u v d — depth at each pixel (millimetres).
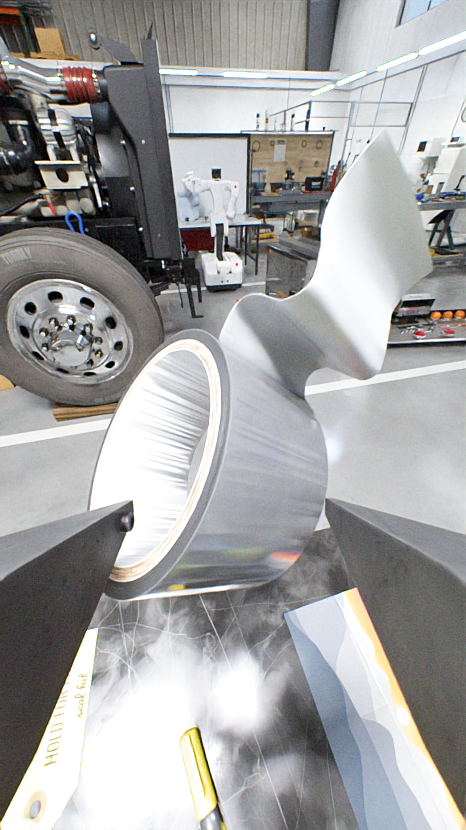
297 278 2677
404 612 53
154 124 1533
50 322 1446
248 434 69
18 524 1420
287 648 280
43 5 8009
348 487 1556
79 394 1837
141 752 233
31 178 1778
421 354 2604
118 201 1839
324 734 239
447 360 2521
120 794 218
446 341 2782
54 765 228
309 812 211
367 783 220
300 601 310
